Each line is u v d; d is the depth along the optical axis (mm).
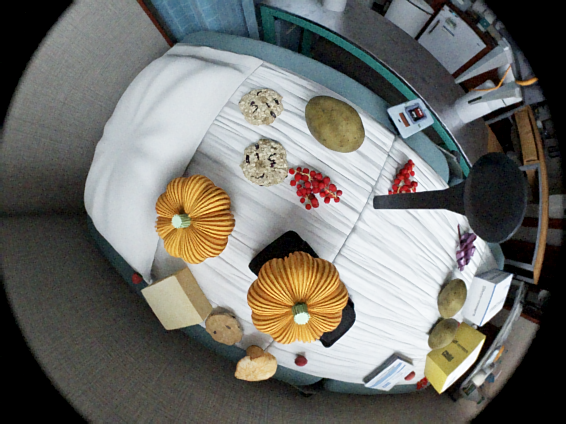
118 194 199
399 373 226
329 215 263
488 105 191
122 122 205
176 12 267
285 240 243
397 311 259
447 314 204
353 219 261
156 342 251
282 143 265
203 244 191
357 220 261
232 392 232
